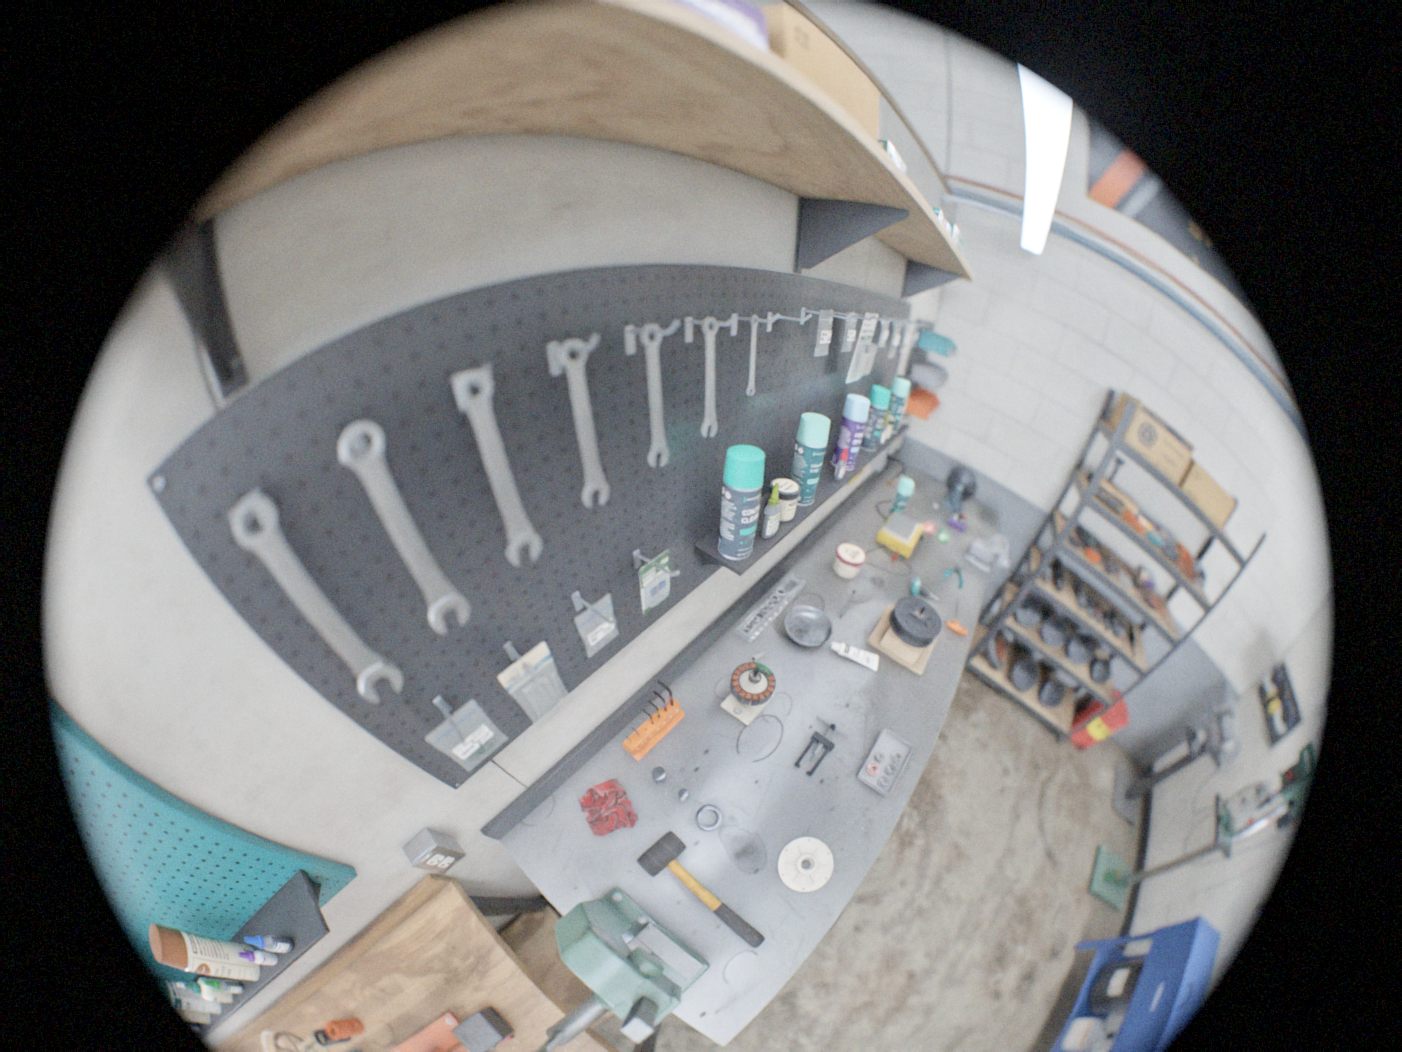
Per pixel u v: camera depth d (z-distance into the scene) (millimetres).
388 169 86
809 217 399
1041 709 1710
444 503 312
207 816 162
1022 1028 616
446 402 258
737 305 436
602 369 361
